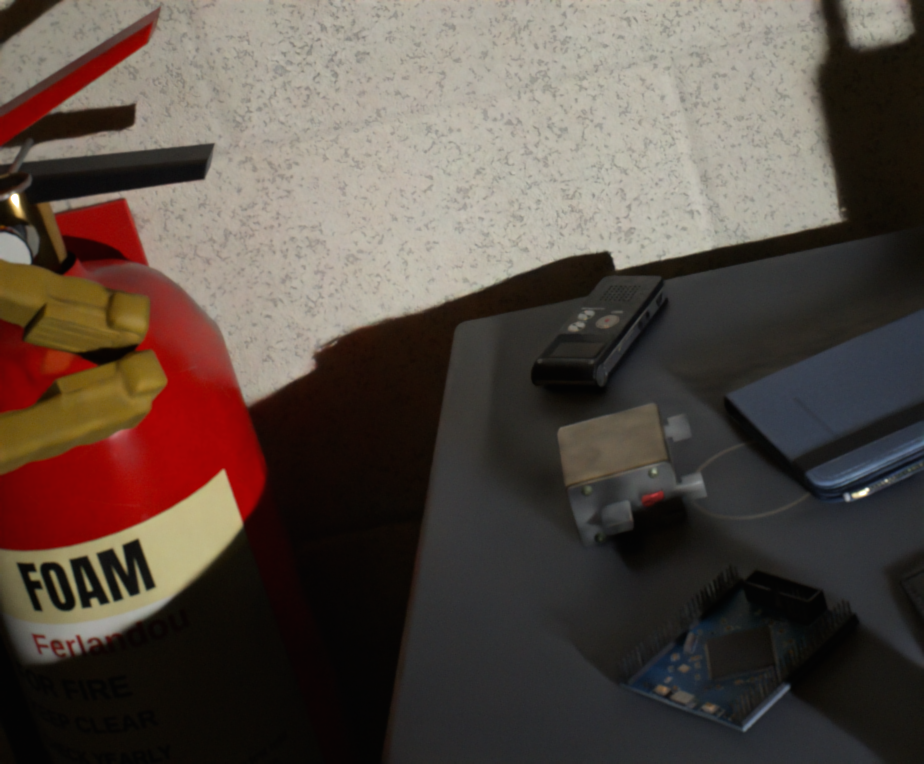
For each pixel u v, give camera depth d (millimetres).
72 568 1158
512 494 1093
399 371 1307
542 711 944
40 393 1142
